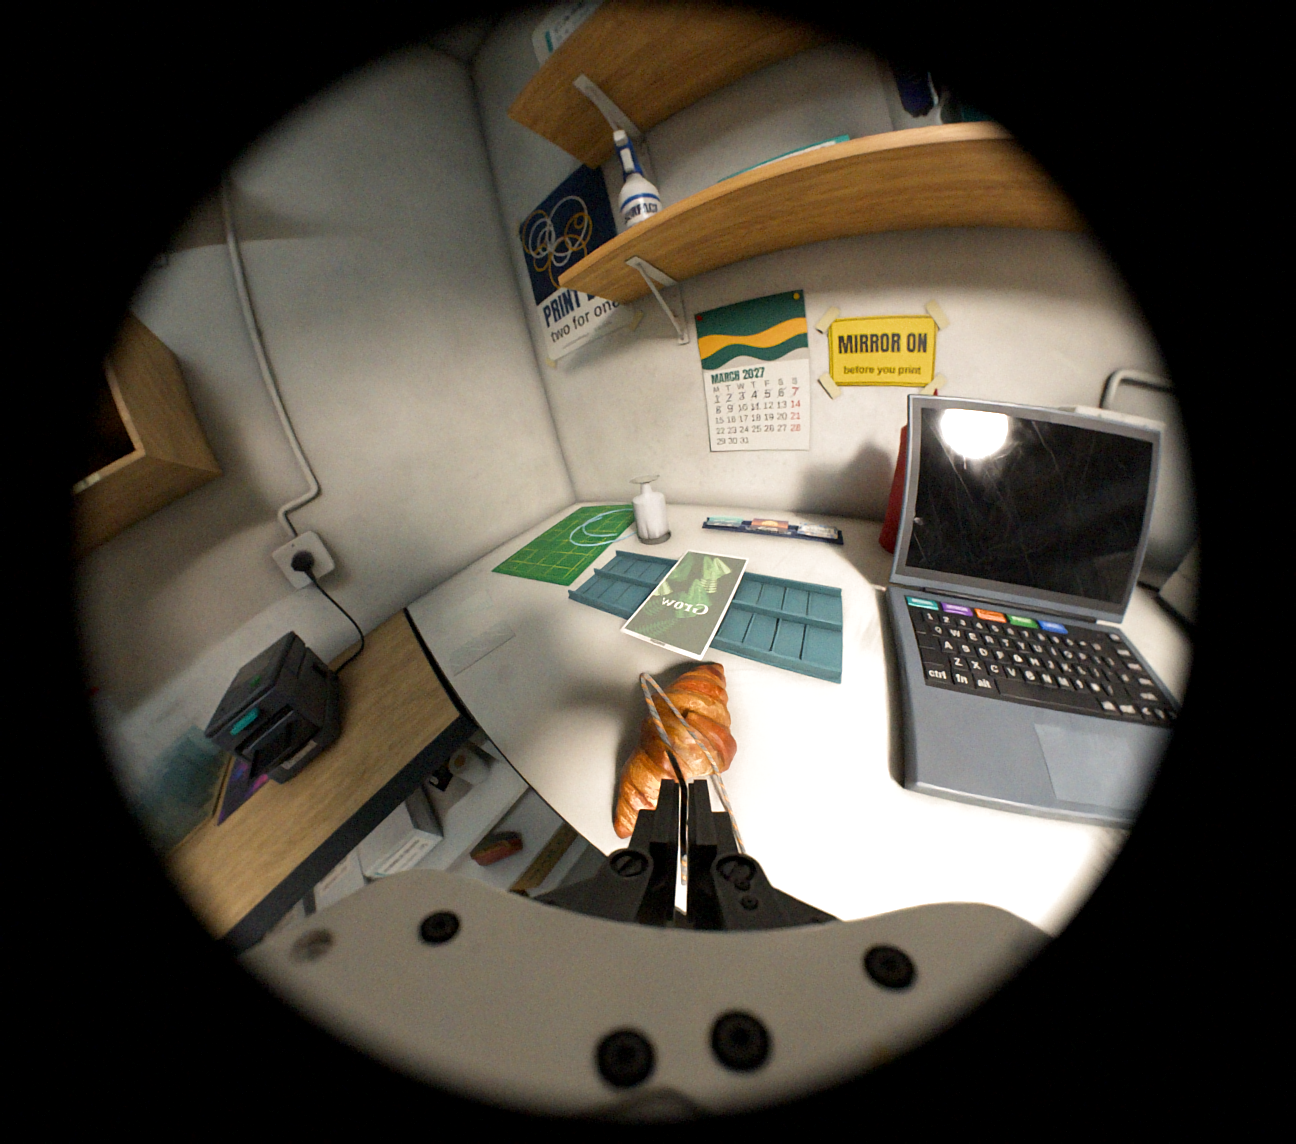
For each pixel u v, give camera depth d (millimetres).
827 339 295
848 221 155
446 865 243
